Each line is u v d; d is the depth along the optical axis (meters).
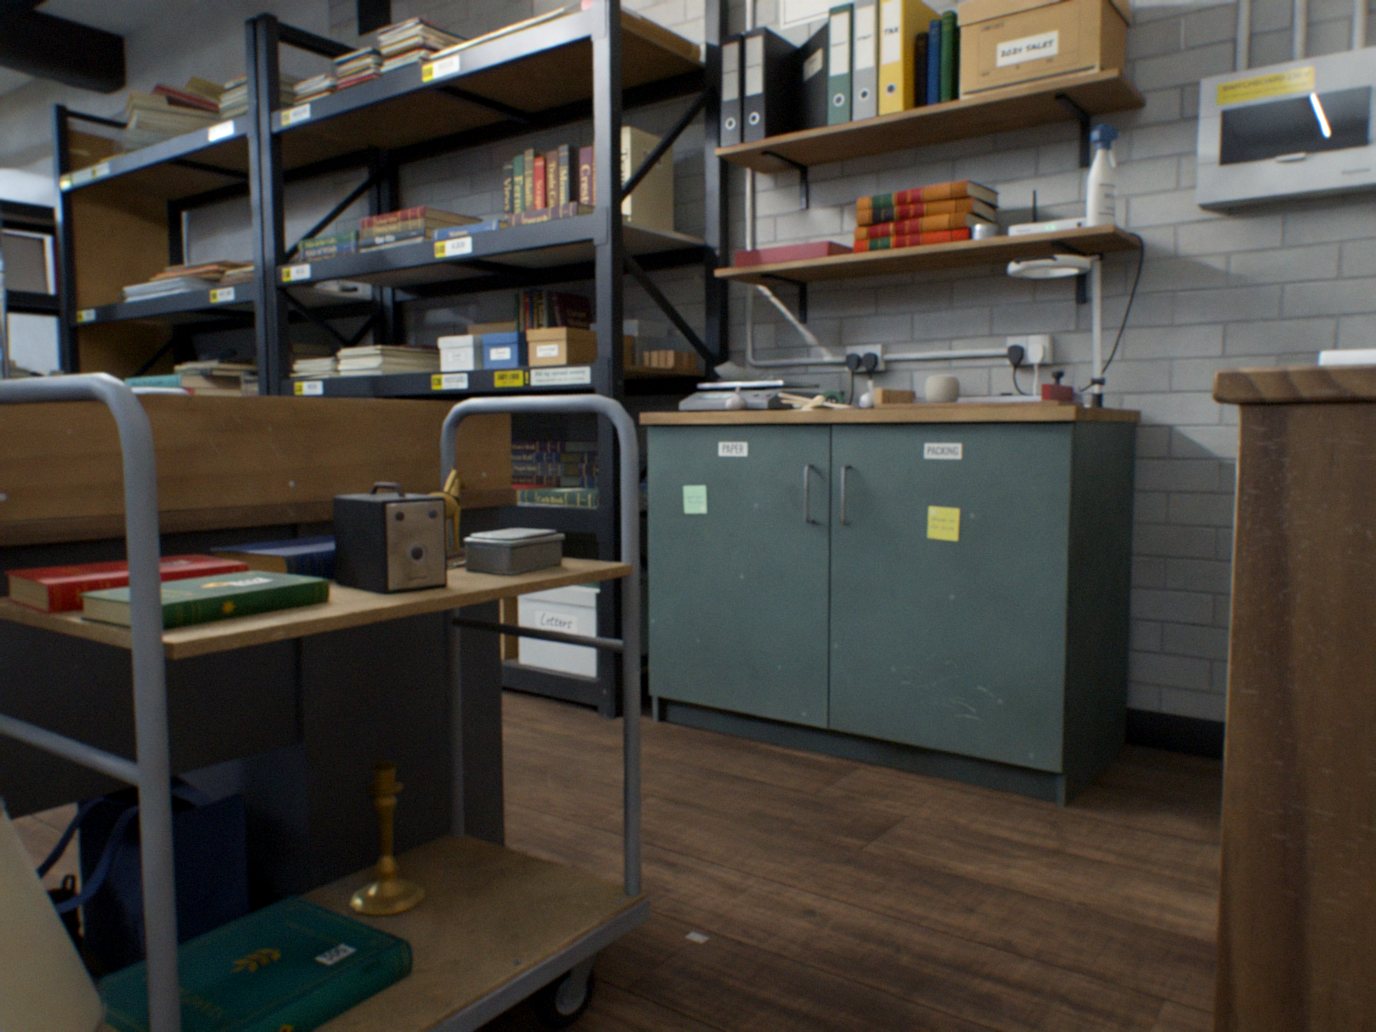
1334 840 0.874
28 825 2.219
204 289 4.223
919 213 2.759
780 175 3.296
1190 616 2.666
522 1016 1.488
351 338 4.673
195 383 4.354
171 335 5.431
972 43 2.622
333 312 4.618
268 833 1.688
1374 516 0.841
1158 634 2.715
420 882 1.548
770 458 2.678
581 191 3.396
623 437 1.448
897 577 2.487
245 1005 1.136
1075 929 1.743
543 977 1.330
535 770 2.570
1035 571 2.288
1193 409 2.628
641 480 3.113
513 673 3.286
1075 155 2.756
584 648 3.144
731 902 1.847
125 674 1.395
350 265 3.639
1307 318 2.467
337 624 1.053
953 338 2.992
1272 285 2.505
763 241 3.350
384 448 1.670
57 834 2.169
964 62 2.637
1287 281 2.486
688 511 2.846
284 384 3.930
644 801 2.352
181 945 1.269
